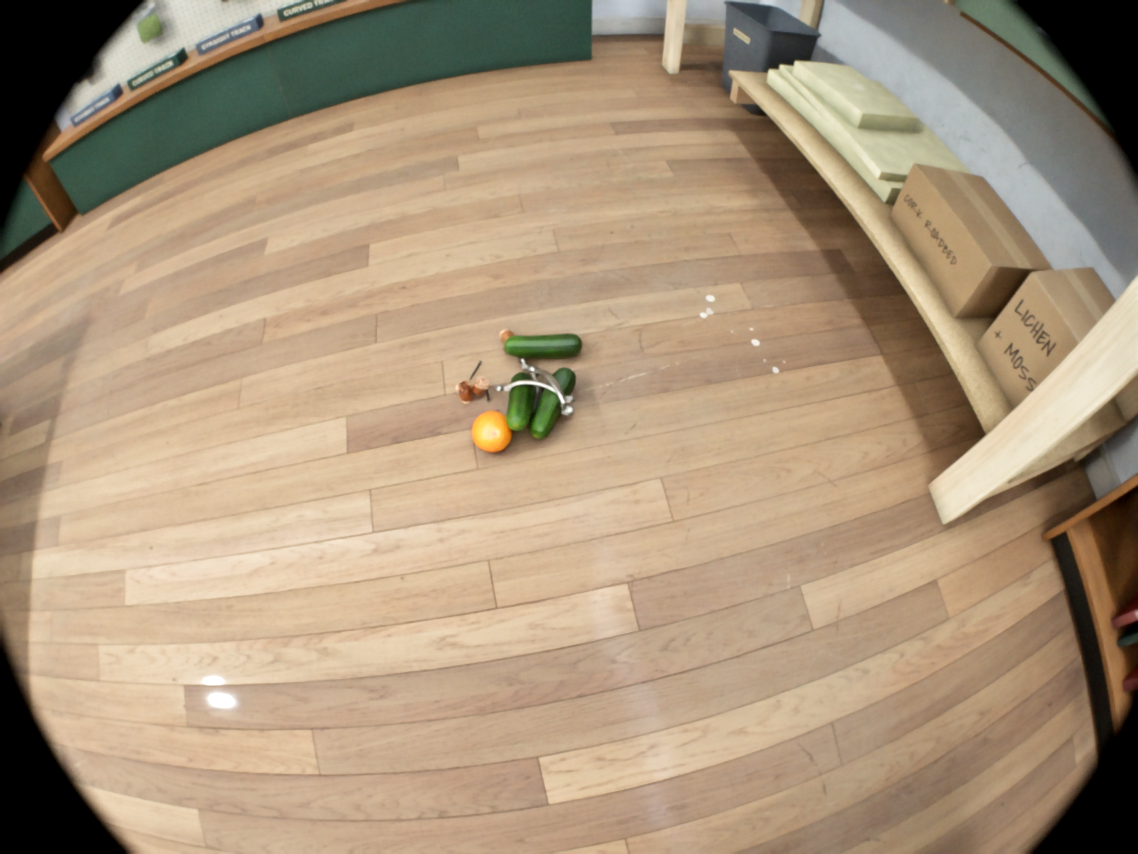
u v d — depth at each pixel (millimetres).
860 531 905
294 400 1036
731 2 1387
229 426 1007
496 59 1691
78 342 1154
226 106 1478
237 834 620
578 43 1693
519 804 698
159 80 1234
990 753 676
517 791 708
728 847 654
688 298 1155
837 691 771
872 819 651
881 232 983
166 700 726
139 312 1190
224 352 1103
